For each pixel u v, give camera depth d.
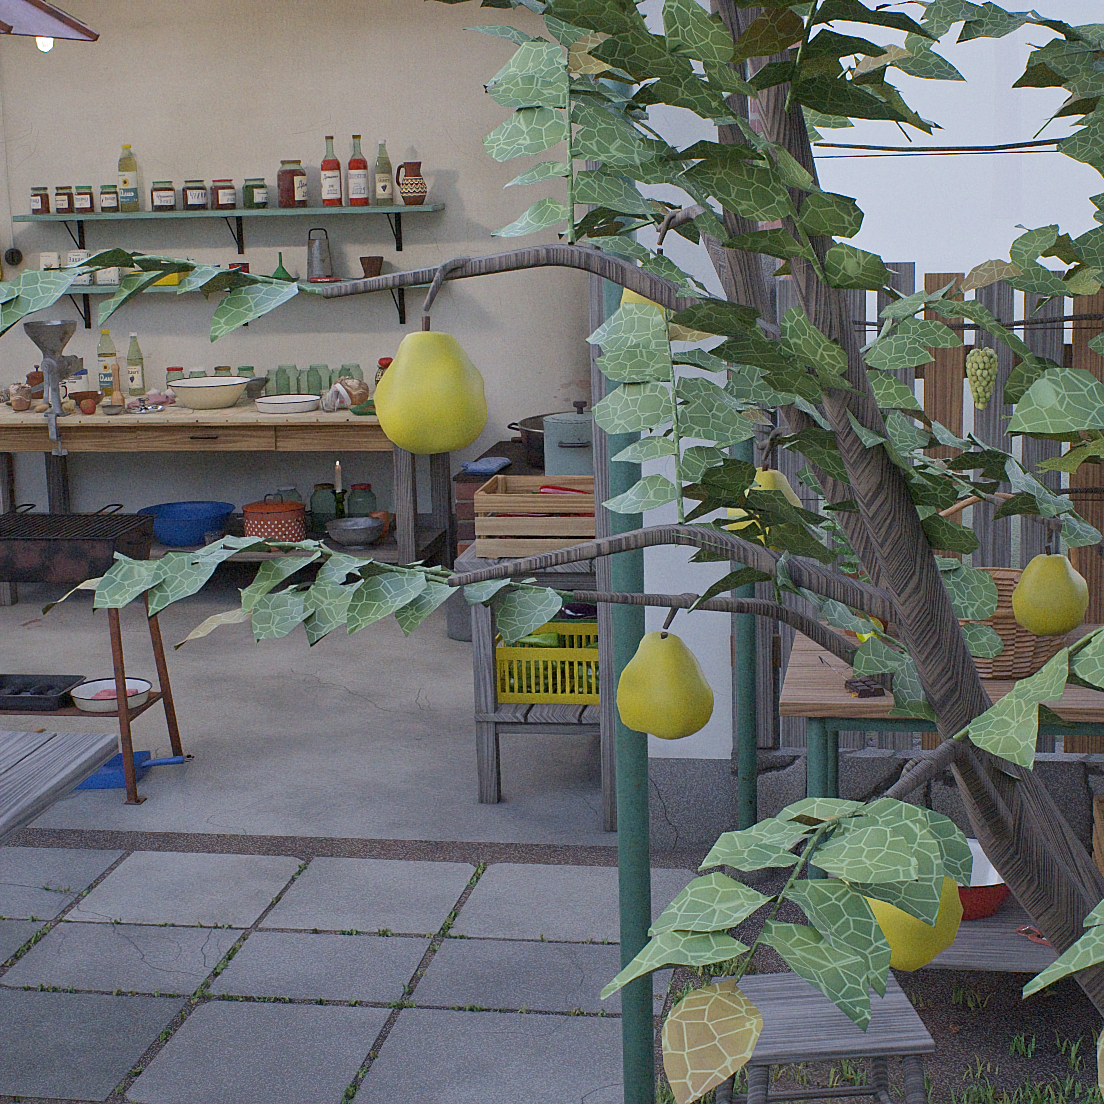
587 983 4.512
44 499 9.007
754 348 1.479
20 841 5.545
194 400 8.139
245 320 1.556
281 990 4.523
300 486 8.793
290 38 8.405
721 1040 1.051
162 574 1.761
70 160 8.671
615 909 4.932
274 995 4.498
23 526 5.923
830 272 1.467
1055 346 4.854
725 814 5.282
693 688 1.988
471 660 7.287
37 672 7.302
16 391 8.274
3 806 3.317
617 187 1.597
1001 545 4.972
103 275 8.597
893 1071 4.058
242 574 8.822
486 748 5.708
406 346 1.540
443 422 1.532
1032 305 4.844
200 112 8.533
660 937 1.132
